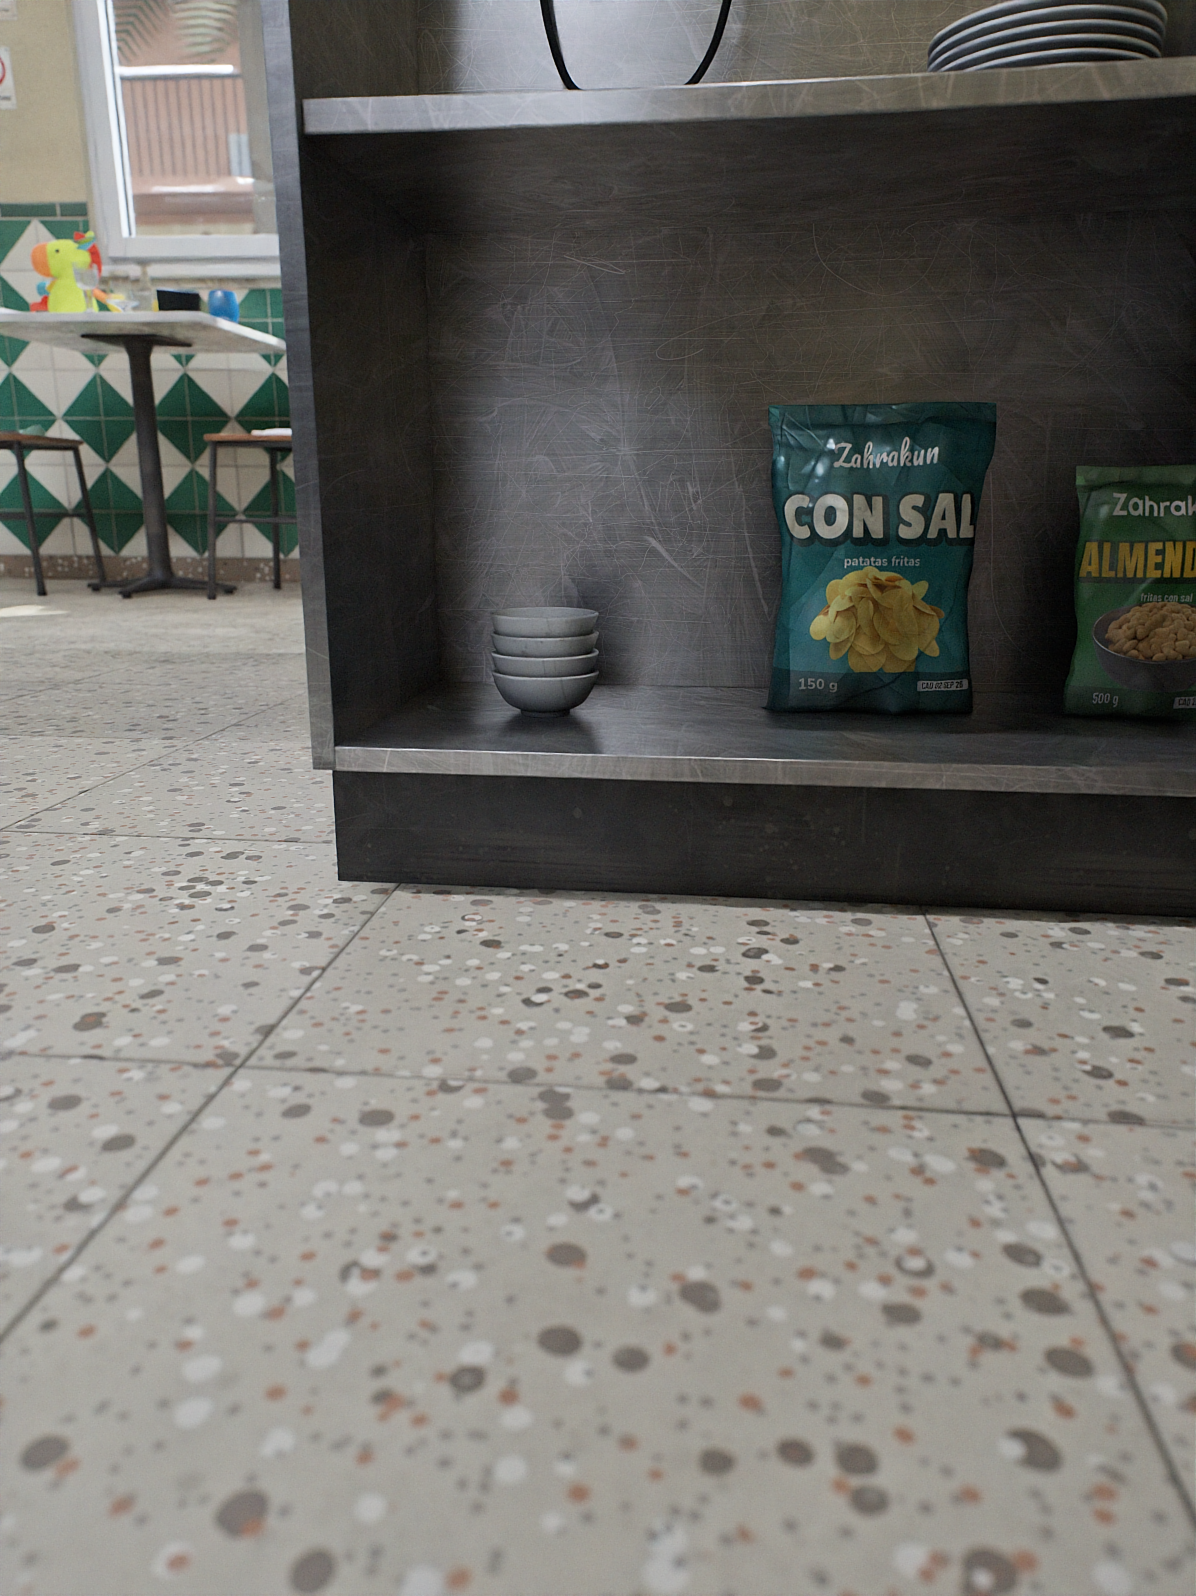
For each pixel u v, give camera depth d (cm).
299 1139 55.3
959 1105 58.4
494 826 89.0
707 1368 41.0
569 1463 37.1
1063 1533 34.8
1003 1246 47.7
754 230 101.1
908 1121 56.9
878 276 100.7
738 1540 34.5
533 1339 42.3
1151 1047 64.7
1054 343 100.4
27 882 91.7
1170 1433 38.5
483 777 88.2
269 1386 40.2
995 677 107.8
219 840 102.7
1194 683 92.6
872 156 80.6
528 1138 55.3
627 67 99.2
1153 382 100.2
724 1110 57.8
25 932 81.3
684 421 105.6
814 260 101.1
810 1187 51.5
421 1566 33.6
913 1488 36.3
